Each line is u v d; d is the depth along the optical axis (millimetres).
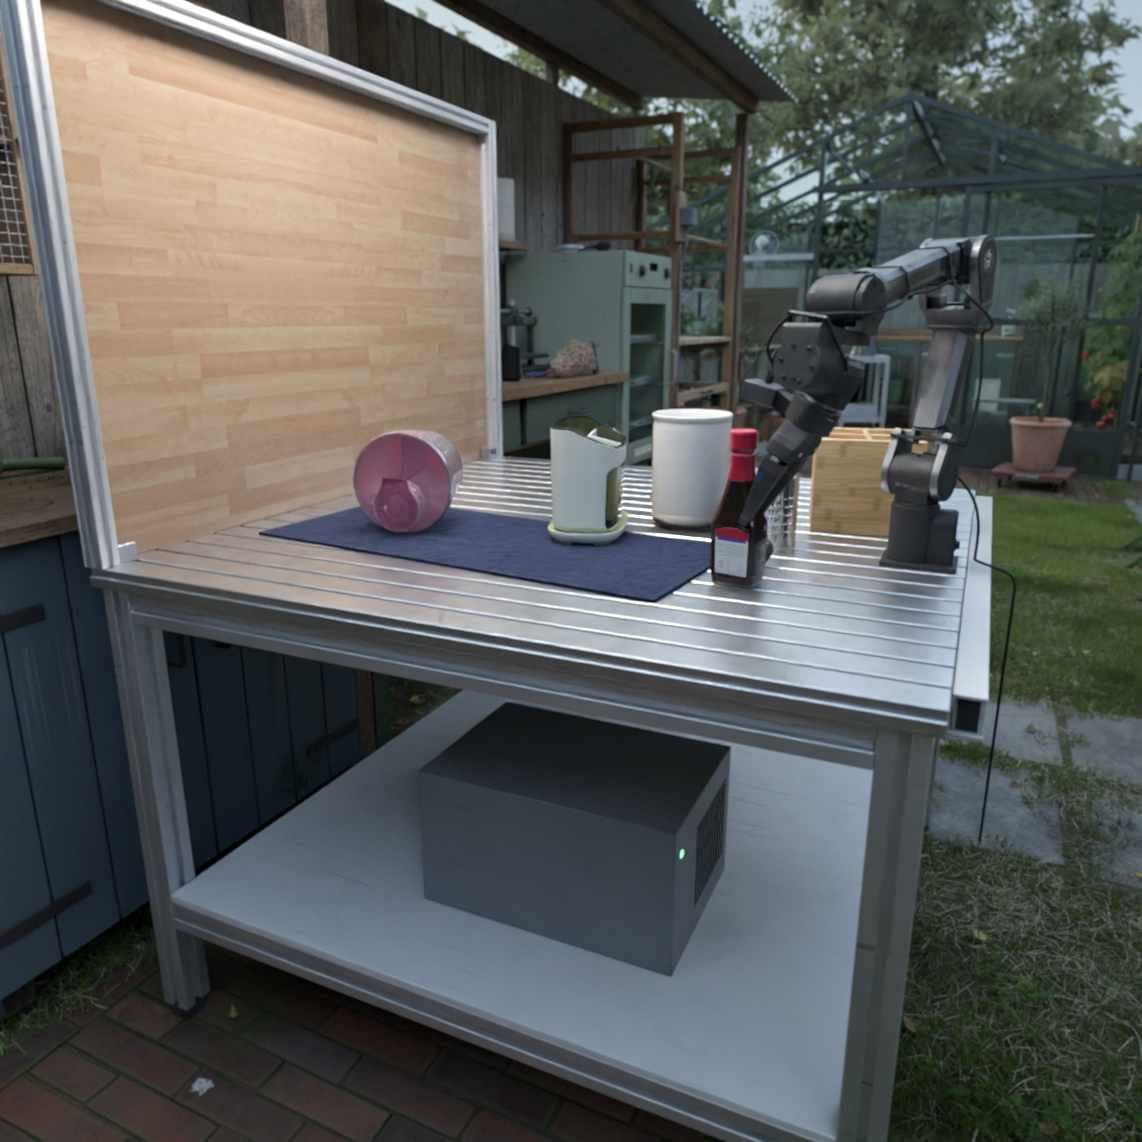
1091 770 2190
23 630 1305
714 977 1179
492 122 1992
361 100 1629
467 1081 1302
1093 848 1857
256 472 1495
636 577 1162
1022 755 2223
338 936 1259
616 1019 1109
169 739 1316
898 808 840
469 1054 1352
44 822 1371
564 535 1316
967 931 1613
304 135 1508
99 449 1191
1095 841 1884
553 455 1304
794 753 859
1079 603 3402
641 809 1179
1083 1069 1293
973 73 22811
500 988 1161
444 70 3128
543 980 1175
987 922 1637
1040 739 2350
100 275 1196
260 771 1782
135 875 1537
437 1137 1212
